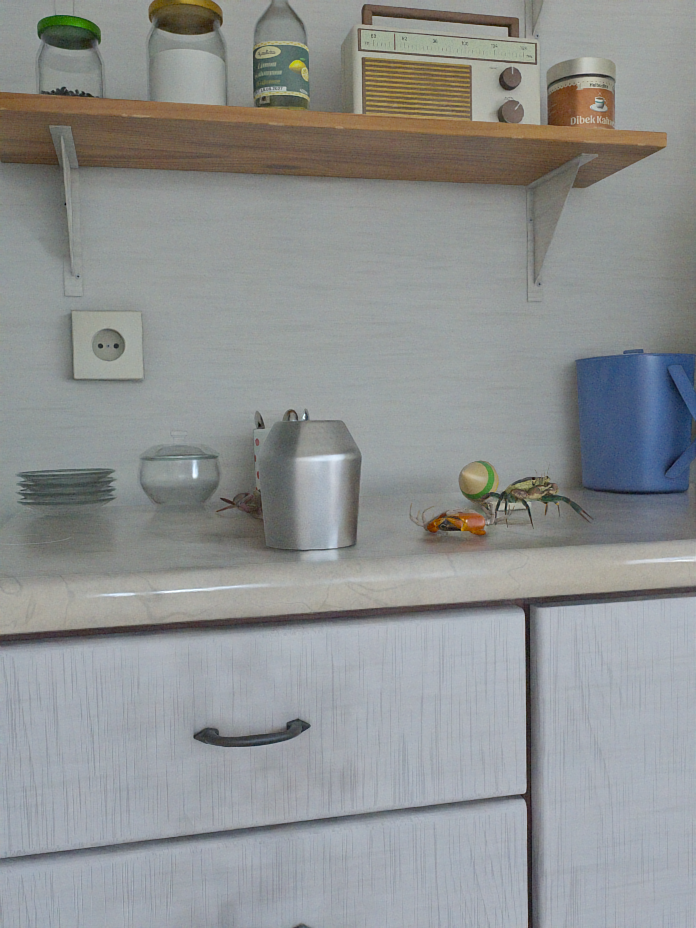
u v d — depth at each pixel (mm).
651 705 745
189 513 1024
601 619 731
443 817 707
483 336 1249
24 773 632
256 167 1136
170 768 655
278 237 1178
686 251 1317
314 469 718
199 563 671
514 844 721
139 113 939
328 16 1181
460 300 1239
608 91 1127
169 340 1151
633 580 721
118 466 1143
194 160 1100
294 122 976
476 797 713
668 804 753
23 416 1114
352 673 684
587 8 1265
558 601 743
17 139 1005
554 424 1280
